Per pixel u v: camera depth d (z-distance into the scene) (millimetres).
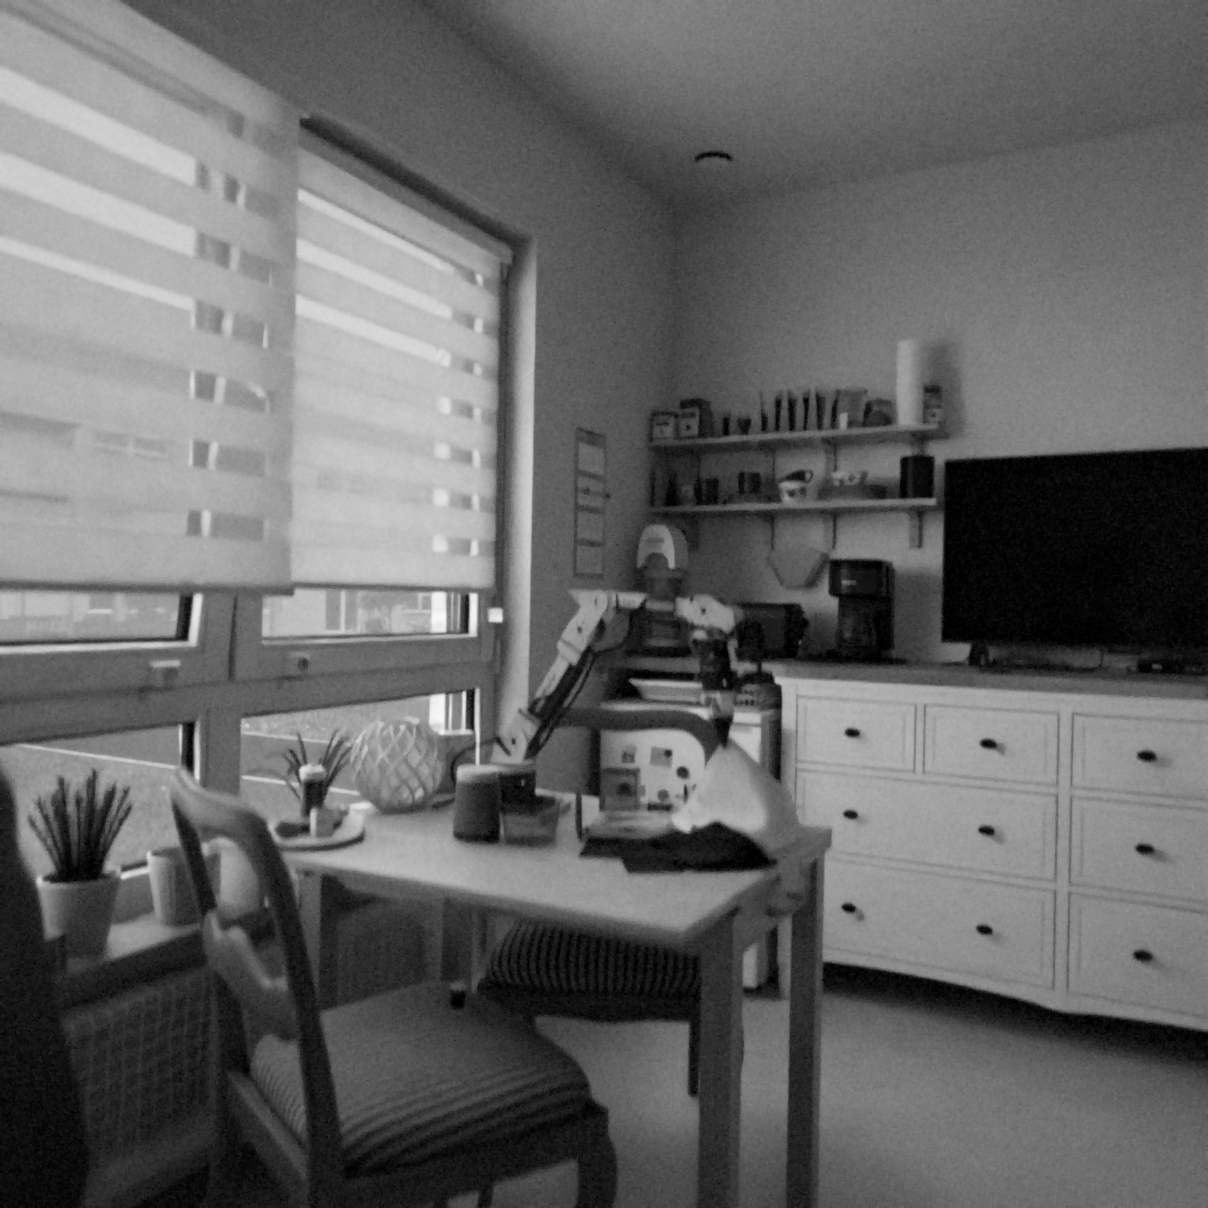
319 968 1869
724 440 3406
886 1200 1945
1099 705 2557
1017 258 3167
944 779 2736
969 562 3087
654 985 1862
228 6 1921
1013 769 2652
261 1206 1888
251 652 2124
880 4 2406
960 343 3248
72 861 1681
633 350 3461
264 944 1959
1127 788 2524
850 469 3416
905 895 2783
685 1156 2086
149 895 1937
